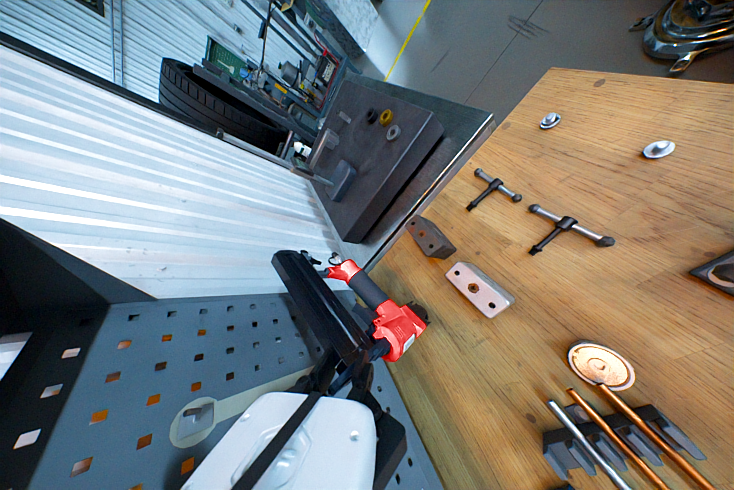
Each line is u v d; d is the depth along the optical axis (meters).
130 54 2.943
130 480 0.175
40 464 0.159
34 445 0.163
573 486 0.235
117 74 3.016
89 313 0.236
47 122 0.459
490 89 1.216
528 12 1.123
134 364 0.227
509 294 0.299
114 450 0.181
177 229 0.448
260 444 0.107
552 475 0.249
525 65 1.094
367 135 0.610
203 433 0.218
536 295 0.285
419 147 0.493
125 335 0.240
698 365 0.191
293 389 0.162
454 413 0.341
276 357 0.320
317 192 0.811
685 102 0.218
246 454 0.102
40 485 0.153
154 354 0.242
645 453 0.181
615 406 0.222
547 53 1.027
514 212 0.320
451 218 0.398
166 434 0.204
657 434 0.183
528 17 1.119
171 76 0.884
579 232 0.257
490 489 0.291
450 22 1.519
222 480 0.092
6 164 0.353
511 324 0.302
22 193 0.334
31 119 0.444
